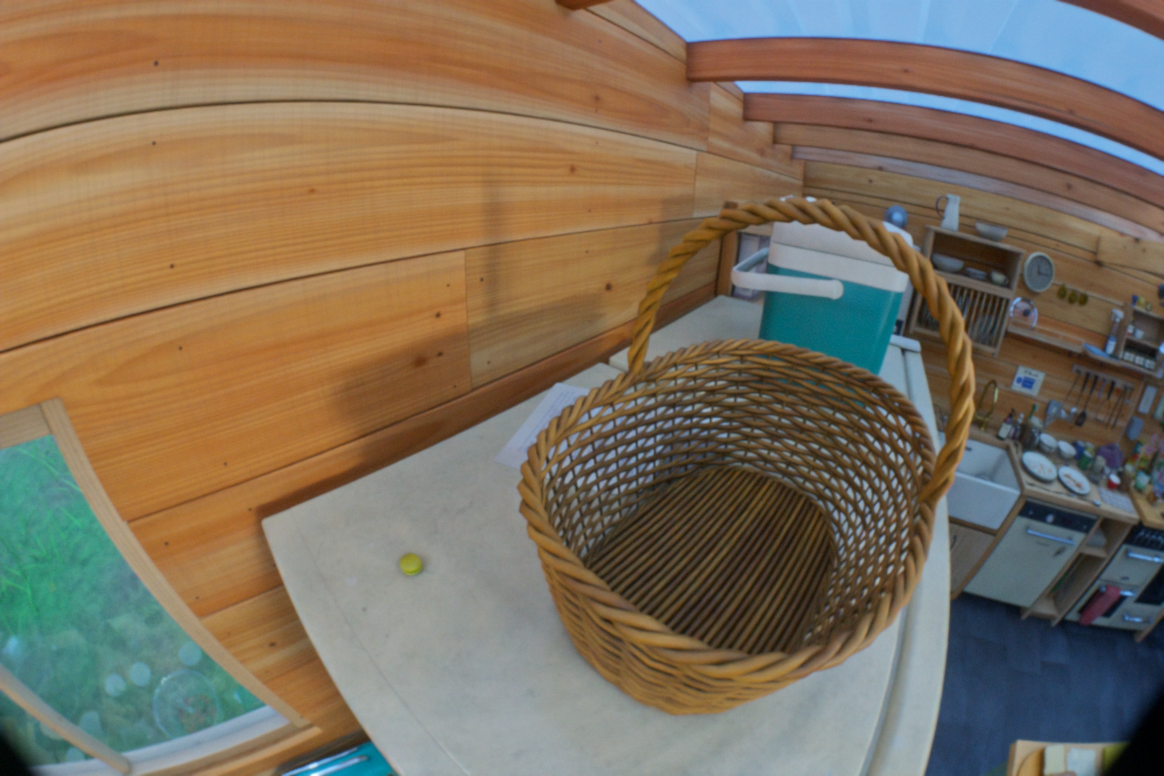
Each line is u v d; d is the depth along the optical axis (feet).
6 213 0.340
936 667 0.494
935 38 1.567
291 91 0.974
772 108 3.560
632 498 1.346
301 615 0.743
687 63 2.686
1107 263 2.873
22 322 0.419
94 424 0.623
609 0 1.602
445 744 0.504
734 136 3.697
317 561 0.933
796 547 1.040
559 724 0.583
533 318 2.067
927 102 2.480
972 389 0.501
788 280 1.863
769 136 4.715
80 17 0.370
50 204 0.464
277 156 1.003
